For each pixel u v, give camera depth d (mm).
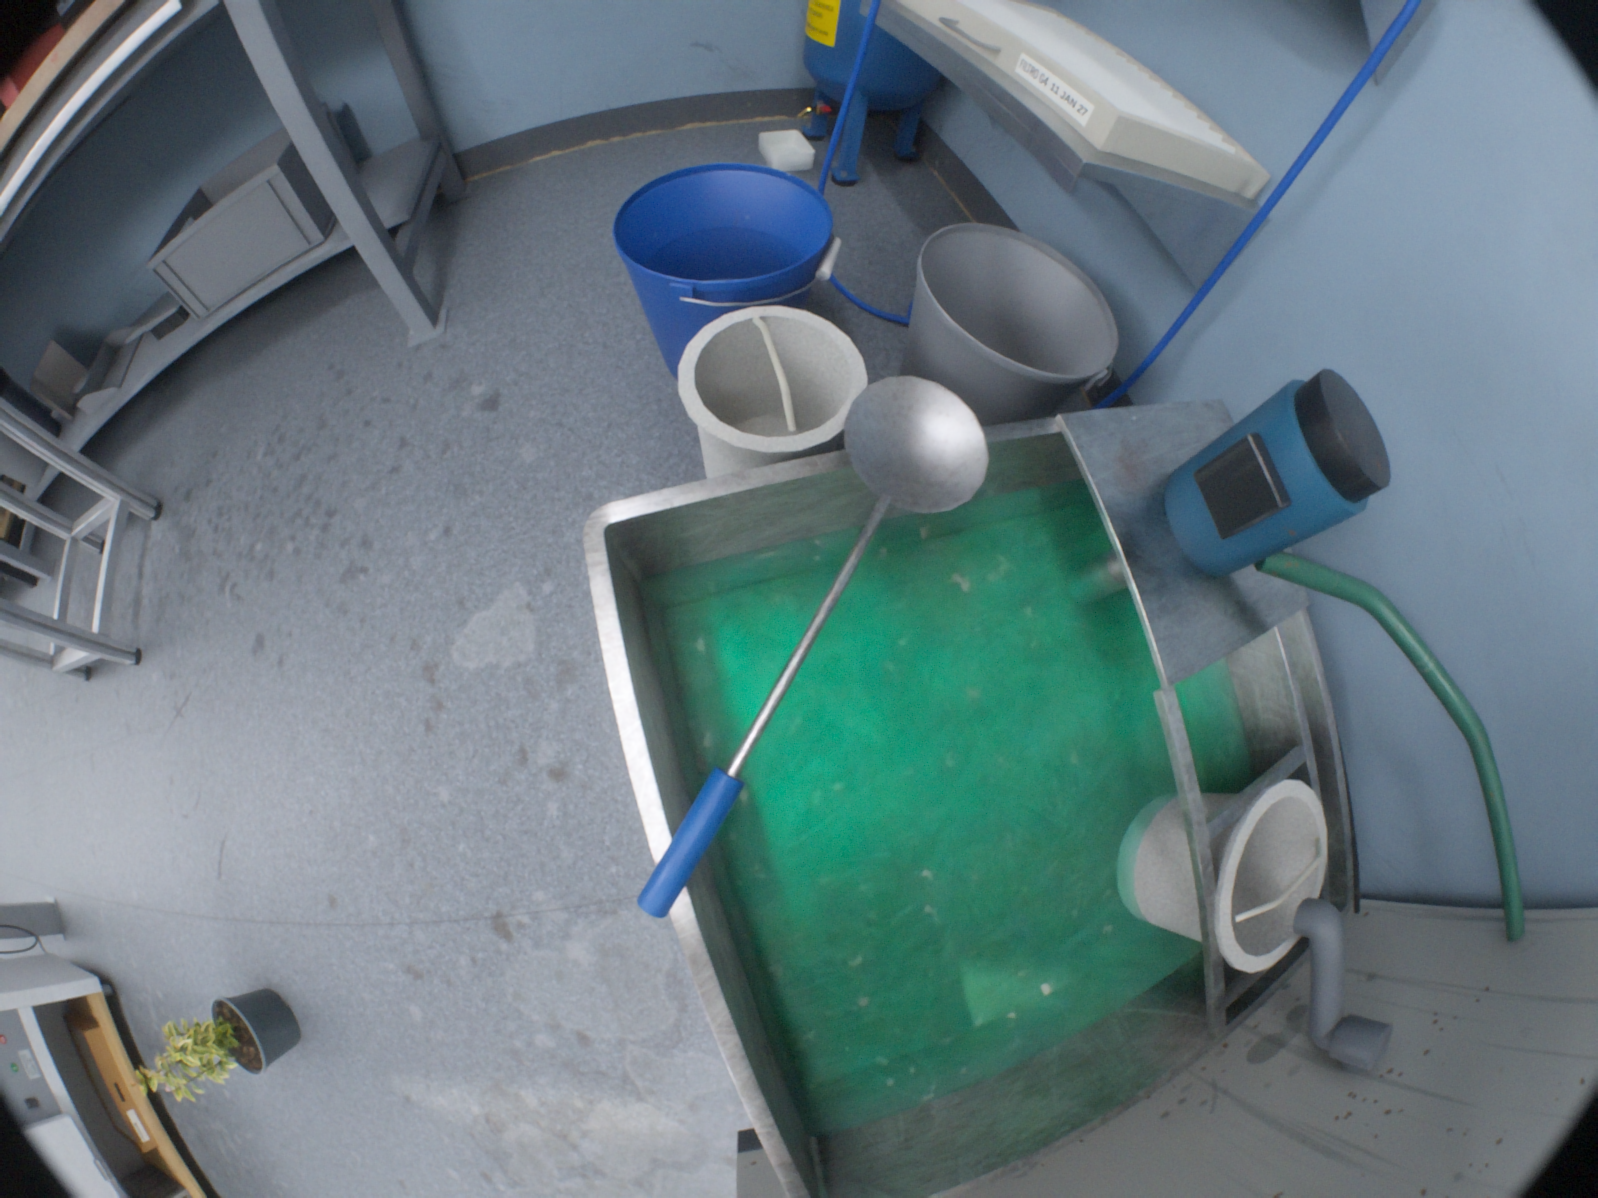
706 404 607
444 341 789
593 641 673
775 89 966
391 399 749
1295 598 406
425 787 594
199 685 568
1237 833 334
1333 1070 178
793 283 572
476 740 621
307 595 643
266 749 566
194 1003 366
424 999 501
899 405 405
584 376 783
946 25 371
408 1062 459
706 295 543
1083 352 635
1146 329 662
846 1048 392
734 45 817
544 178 940
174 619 588
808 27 669
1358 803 415
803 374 620
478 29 563
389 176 678
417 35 503
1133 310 672
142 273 494
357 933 513
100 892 353
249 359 758
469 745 618
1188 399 630
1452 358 216
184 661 572
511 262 851
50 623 292
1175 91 376
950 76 413
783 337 568
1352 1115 116
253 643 608
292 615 631
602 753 636
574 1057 509
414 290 695
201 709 557
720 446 534
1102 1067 329
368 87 554
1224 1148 183
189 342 551
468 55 614
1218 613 390
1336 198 272
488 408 755
